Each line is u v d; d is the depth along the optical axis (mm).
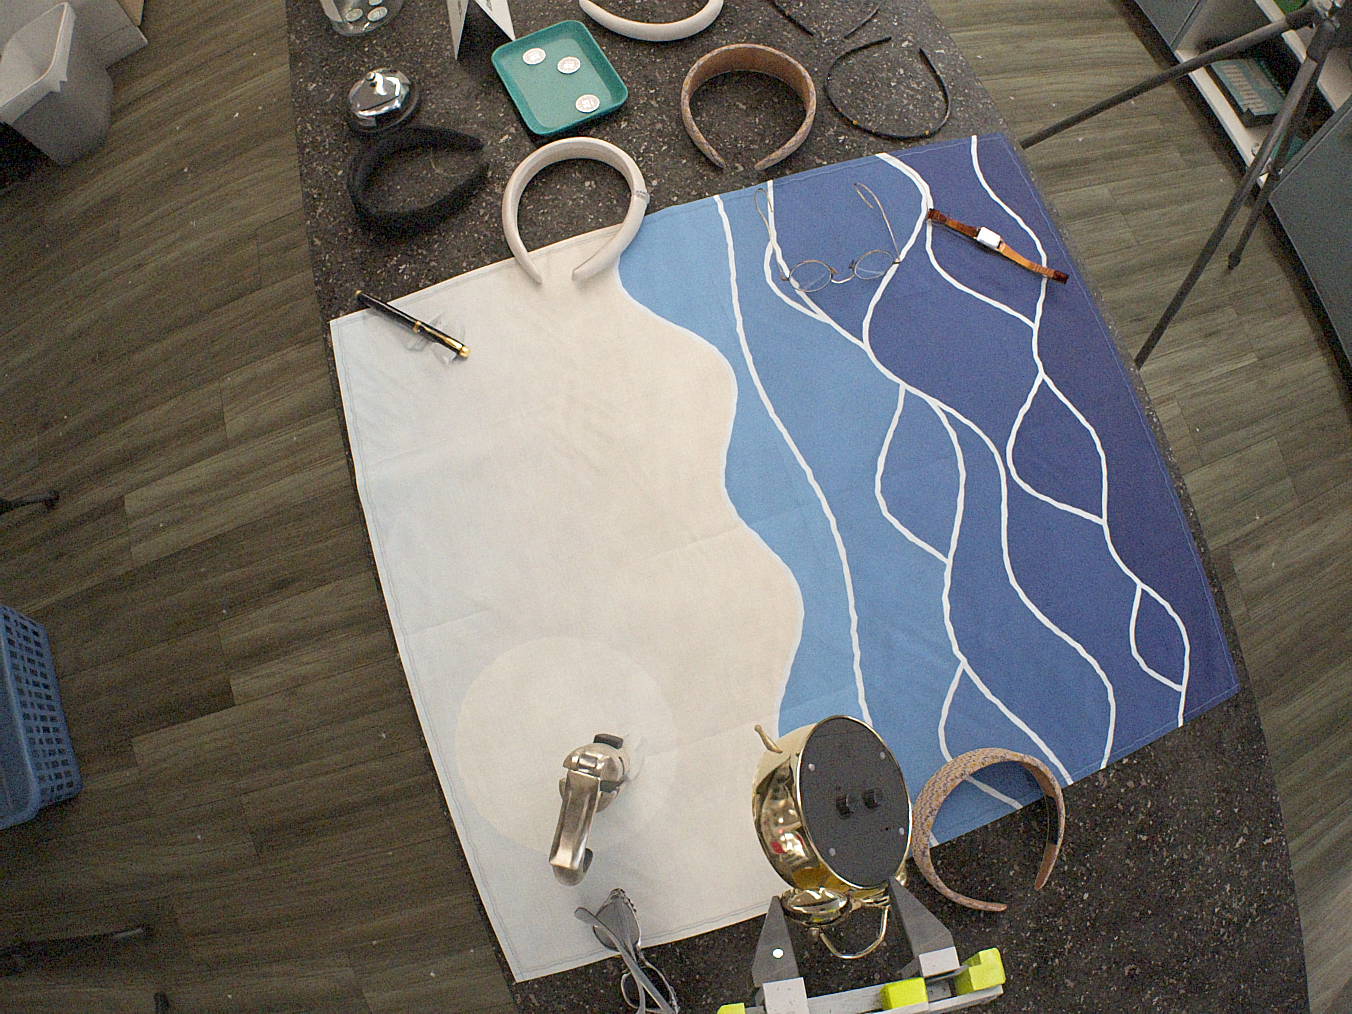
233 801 1579
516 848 699
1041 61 1961
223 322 1810
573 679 730
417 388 787
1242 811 692
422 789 1591
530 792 710
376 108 819
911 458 769
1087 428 775
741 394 783
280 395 1767
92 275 1856
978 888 687
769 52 821
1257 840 684
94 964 1479
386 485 763
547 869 695
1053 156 1889
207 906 1526
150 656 1644
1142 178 1881
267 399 1766
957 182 833
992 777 707
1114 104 1404
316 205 836
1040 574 745
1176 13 1772
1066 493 761
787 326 797
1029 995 662
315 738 1611
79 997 1455
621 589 746
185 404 1768
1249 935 661
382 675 1639
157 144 1943
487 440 773
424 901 1541
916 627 737
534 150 844
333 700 1627
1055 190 1866
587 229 822
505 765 715
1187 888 677
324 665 1642
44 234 1896
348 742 1609
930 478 765
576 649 736
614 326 798
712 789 710
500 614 742
